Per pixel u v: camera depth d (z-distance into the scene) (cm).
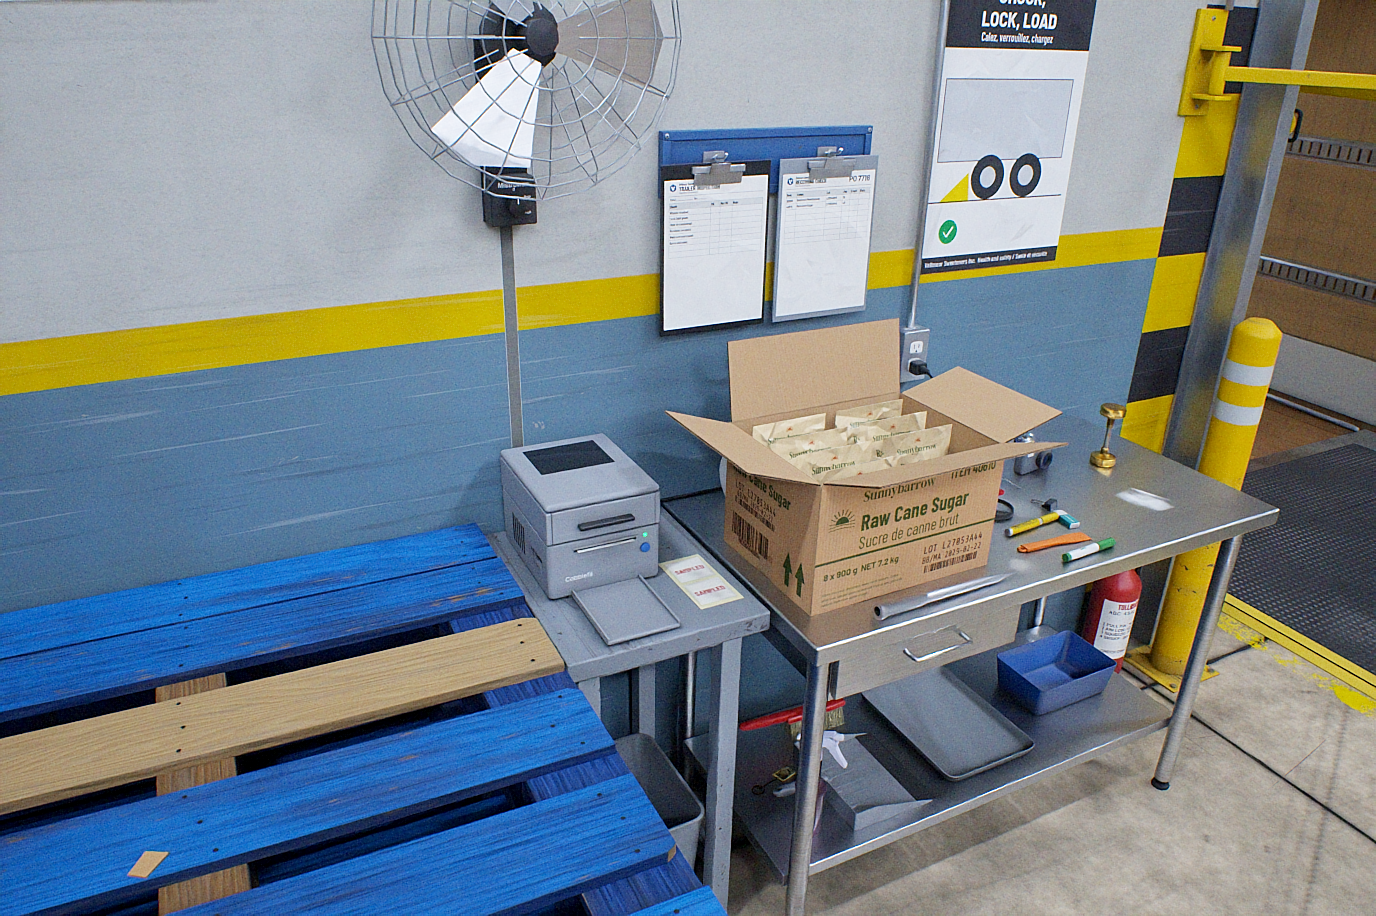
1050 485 217.2
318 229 157.2
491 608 158.9
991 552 189.3
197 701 133.9
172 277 150.2
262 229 153.5
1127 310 251.4
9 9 128.1
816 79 186.6
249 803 116.8
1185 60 227.4
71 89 134.9
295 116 149.4
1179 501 211.0
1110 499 211.3
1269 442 451.2
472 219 167.8
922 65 195.9
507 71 142.2
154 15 136.0
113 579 163.5
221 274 153.3
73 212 140.8
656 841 113.0
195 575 169.7
